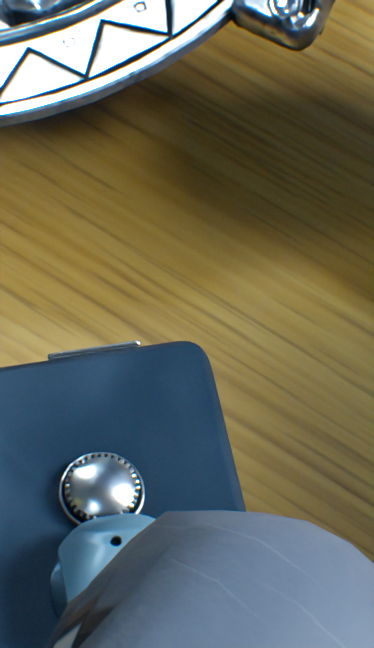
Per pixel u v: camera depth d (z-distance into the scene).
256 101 0.307
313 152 0.302
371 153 0.303
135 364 0.206
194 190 0.297
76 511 0.195
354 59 0.313
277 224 0.294
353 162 0.302
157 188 0.296
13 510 0.196
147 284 0.287
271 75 0.310
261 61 0.311
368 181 0.300
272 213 0.295
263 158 0.301
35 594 0.191
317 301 0.287
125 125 0.302
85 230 0.291
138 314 0.284
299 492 0.270
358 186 0.299
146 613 0.068
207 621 0.067
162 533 0.074
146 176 0.297
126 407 0.203
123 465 0.198
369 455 0.274
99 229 0.292
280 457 0.273
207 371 0.207
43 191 0.295
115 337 0.282
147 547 0.073
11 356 0.279
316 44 0.314
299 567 0.071
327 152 0.302
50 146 0.299
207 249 0.291
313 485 0.271
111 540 0.191
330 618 0.069
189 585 0.069
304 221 0.295
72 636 0.071
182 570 0.070
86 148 0.299
